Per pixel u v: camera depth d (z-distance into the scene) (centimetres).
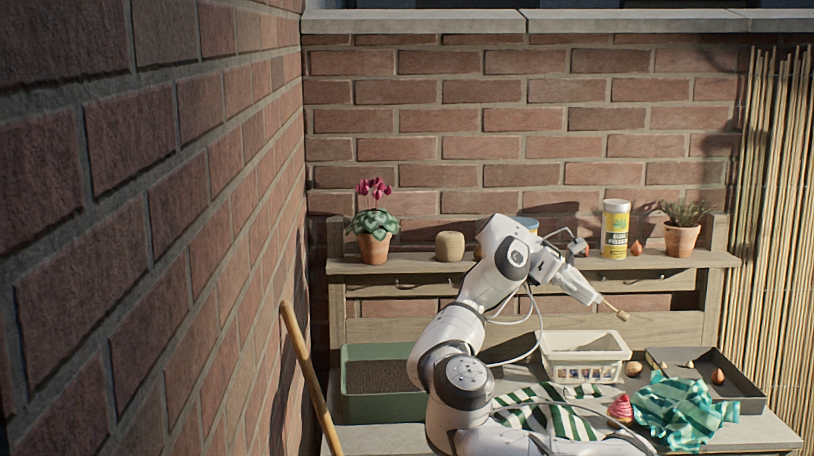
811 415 223.2
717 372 195.7
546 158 201.7
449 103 196.6
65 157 42.1
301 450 177.0
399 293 205.4
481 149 200.0
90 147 45.9
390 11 197.5
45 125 39.6
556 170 202.6
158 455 59.4
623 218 194.9
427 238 205.4
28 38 37.7
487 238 163.4
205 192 77.9
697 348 209.1
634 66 196.5
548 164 202.0
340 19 187.3
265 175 123.0
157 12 61.1
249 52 108.3
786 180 206.5
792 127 201.0
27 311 37.2
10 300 35.4
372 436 172.3
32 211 37.9
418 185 201.6
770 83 197.7
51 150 40.3
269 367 124.2
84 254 44.7
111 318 49.1
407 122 197.3
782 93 198.5
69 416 42.1
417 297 209.7
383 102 195.5
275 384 131.5
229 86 92.3
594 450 125.3
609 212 195.1
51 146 40.3
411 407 176.5
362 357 203.4
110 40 49.8
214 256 81.9
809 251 210.2
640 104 199.4
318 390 142.1
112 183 49.7
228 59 91.9
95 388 46.1
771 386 222.1
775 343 216.7
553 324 207.8
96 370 46.3
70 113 42.9
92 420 45.5
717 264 196.8
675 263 196.1
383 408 175.9
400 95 195.3
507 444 122.7
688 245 197.3
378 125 197.1
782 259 210.4
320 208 201.7
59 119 41.4
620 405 174.4
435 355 136.1
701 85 198.8
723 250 204.9
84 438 44.2
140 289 55.4
